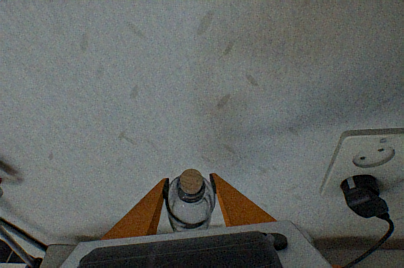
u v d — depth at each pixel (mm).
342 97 232
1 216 478
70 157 325
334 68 211
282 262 61
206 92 237
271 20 185
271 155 299
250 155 301
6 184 386
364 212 296
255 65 213
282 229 76
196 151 301
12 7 189
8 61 224
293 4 176
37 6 187
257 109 248
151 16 188
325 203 374
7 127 289
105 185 371
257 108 247
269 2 176
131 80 232
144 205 145
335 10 177
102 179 359
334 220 412
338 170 297
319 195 358
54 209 441
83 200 410
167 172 337
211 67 217
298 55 204
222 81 227
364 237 455
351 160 283
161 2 180
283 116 253
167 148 300
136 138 290
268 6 178
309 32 190
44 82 239
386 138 254
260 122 261
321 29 188
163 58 213
